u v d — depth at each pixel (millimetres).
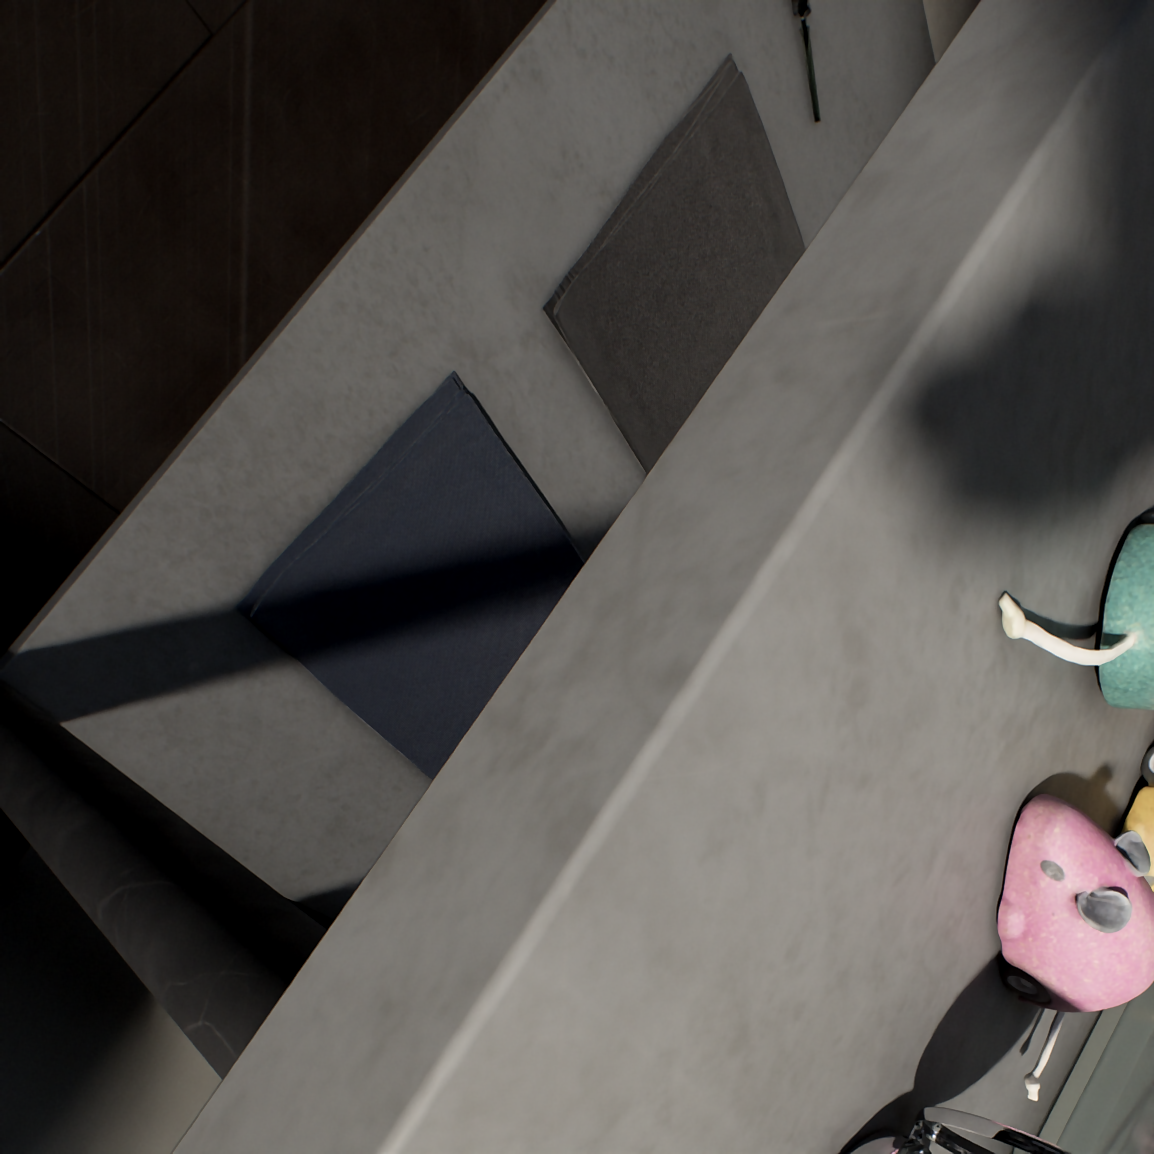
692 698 98
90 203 597
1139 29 118
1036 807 180
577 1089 106
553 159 556
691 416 124
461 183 521
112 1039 499
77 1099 488
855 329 114
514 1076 97
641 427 668
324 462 517
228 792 540
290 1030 104
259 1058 104
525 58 523
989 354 118
